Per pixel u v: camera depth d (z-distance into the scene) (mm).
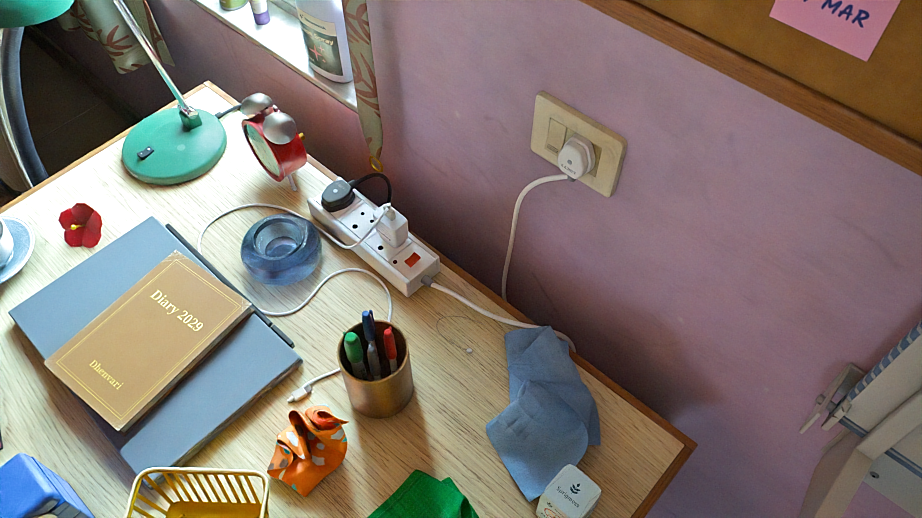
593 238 873
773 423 852
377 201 1245
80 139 2072
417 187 1109
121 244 975
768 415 849
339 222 982
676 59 622
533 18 711
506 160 897
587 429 805
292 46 1171
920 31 458
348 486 804
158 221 999
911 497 756
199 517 780
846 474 663
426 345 909
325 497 797
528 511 788
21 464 702
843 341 691
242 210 1038
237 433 840
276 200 1049
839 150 566
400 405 841
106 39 1343
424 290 958
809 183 606
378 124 988
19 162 1189
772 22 527
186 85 1564
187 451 806
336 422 787
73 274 946
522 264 1032
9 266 967
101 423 824
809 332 716
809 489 749
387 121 1045
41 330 896
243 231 1015
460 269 977
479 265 1128
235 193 1057
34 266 979
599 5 621
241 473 732
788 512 951
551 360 877
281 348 882
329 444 800
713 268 756
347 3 854
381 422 849
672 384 954
